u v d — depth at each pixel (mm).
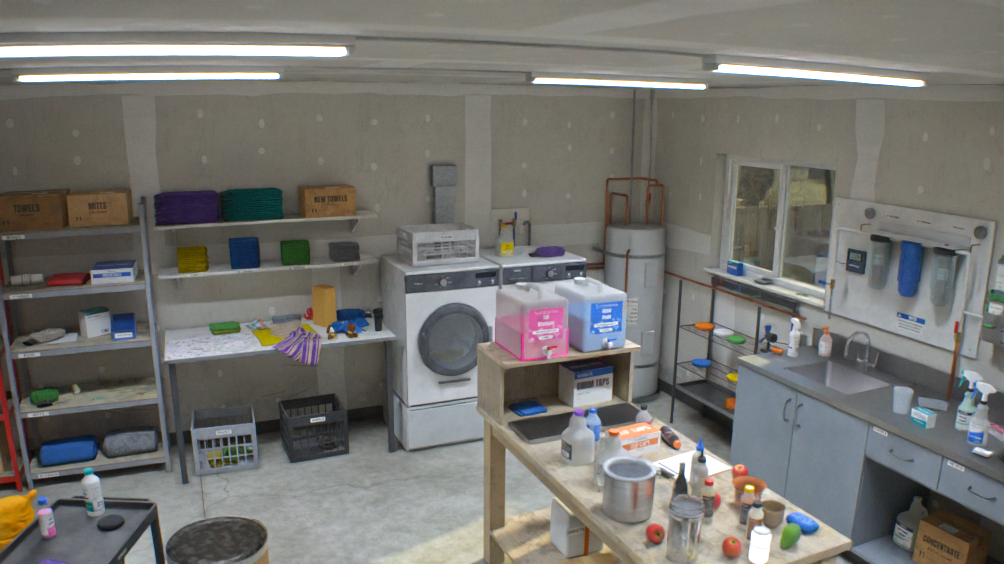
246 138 5247
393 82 5568
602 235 6547
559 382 4022
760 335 5466
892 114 4235
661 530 2638
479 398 3918
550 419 3719
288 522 4473
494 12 1694
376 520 4520
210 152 5172
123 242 5069
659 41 2292
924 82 3147
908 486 4072
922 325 4153
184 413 5475
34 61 2827
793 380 4313
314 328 5388
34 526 2770
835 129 4648
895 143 4238
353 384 5947
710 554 2581
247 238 5252
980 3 1274
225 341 5009
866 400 3992
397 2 1539
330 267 5679
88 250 4989
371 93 5523
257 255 5187
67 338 4827
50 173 4795
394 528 4434
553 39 2305
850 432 3924
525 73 4094
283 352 4908
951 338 3981
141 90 4911
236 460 5182
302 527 4422
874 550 3945
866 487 3913
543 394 4084
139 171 5015
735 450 4827
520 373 4000
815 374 4641
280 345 4952
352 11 1673
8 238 4381
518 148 6071
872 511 3983
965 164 3828
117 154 4937
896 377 4346
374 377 6003
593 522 2953
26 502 3840
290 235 5513
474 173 5969
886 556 3882
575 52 2784
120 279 4742
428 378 5382
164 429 4992
